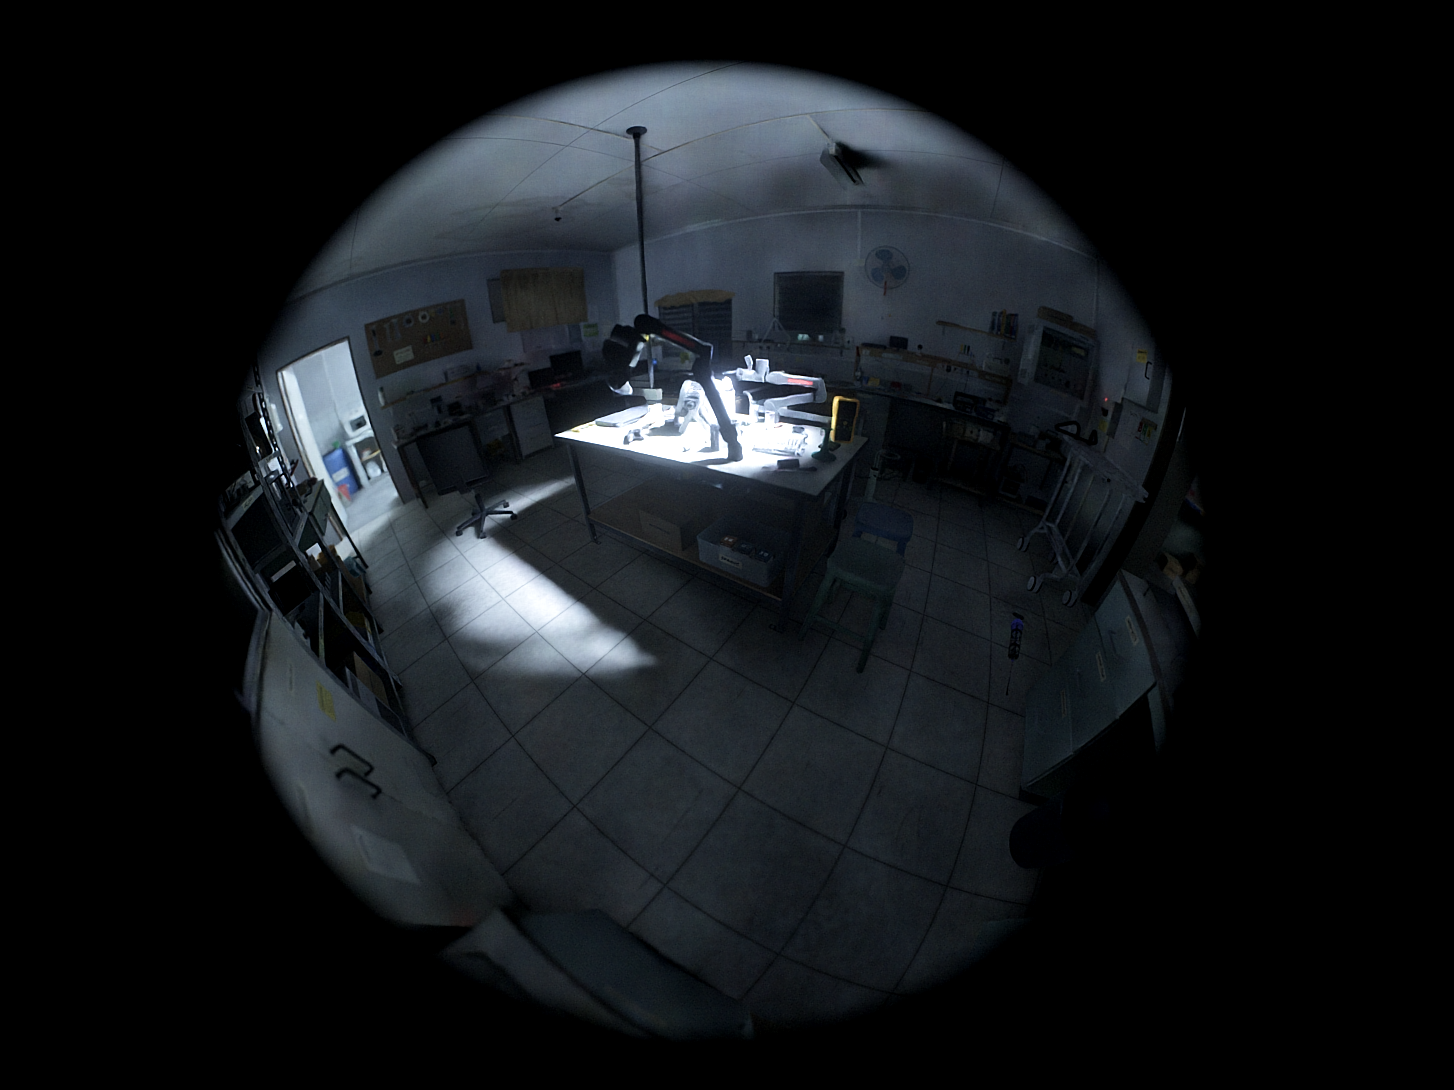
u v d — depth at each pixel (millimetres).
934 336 2420
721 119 921
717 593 1738
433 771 838
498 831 783
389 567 1996
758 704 1222
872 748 1032
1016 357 2029
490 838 756
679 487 2288
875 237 2156
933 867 647
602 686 1297
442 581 1855
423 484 2925
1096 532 1433
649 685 1304
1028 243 1322
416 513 2732
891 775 939
